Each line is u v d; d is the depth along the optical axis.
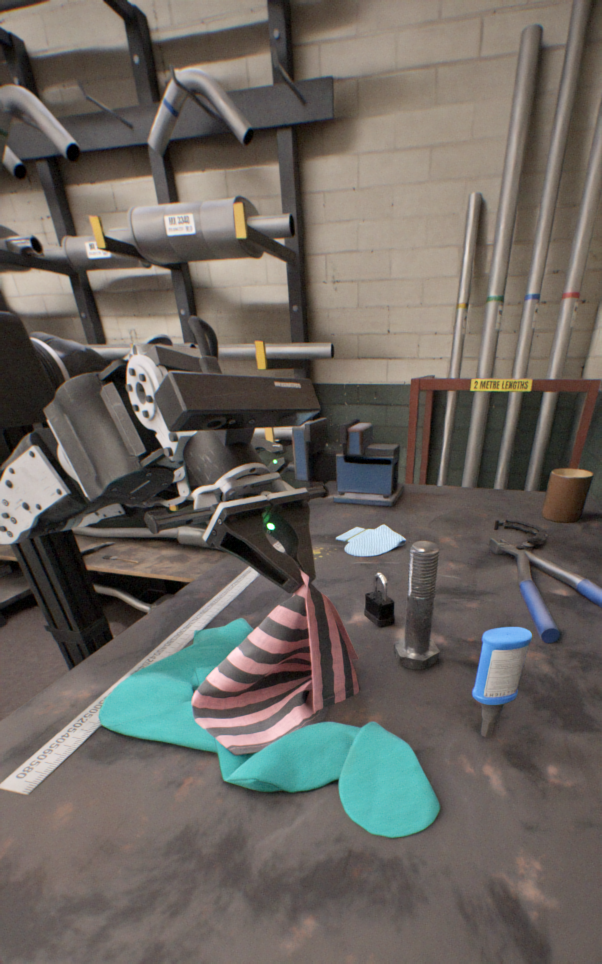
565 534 0.843
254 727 0.386
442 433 1.522
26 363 0.548
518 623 0.556
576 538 0.823
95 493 0.380
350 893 0.274
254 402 0.305
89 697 0.435
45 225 1.613
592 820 0.317
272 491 0.381
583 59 1.100
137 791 0.339
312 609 0.348
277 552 0.339
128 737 0.388
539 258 1.240
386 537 0.791
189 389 0.271
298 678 0.449
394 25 1.148
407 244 1.379
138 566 1.904
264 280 1.529
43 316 1.795
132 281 1.639
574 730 0.394
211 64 1.275
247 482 0.336
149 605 2.172
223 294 1.585
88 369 0.639
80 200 1.542
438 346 1.502
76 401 0.358
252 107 1.251
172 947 0.249
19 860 0.292
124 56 1.313
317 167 1.336
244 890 0.275
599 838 0.305
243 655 0.377
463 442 1.644
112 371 0.355
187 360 0.340
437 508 0.994
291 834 0.308
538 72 1.129
